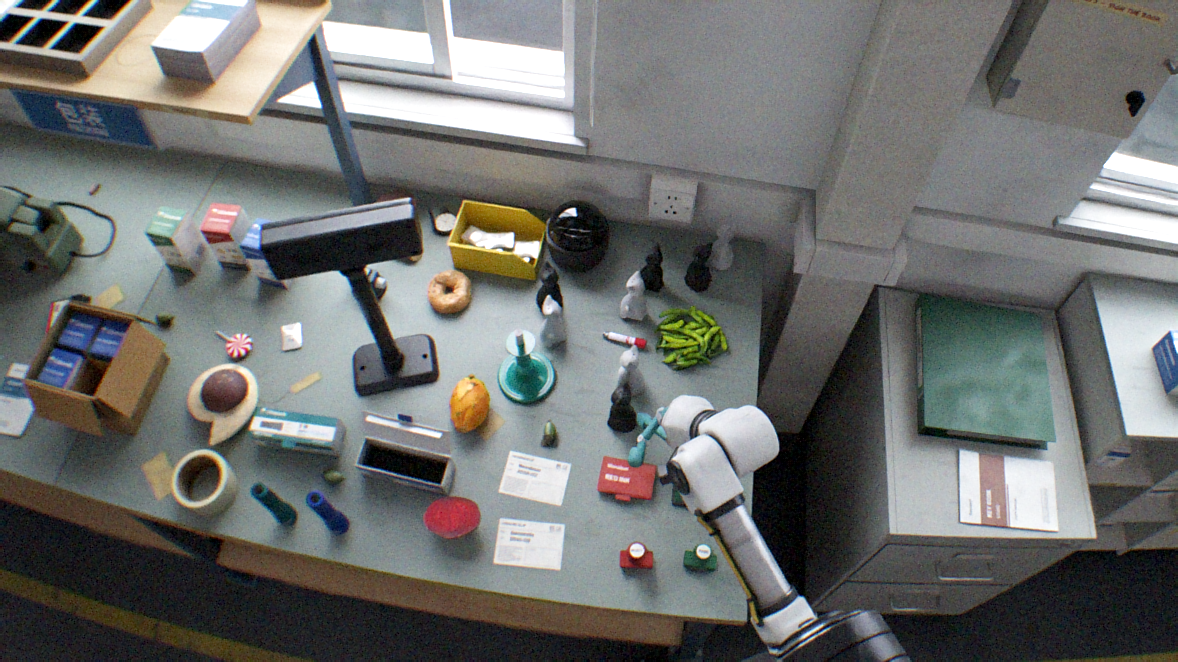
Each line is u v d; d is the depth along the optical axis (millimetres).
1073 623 1961
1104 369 1525
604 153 1399
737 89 1281
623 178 1415
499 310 1327
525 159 1374
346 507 1037
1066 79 1146
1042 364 1578
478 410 1152
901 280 1700
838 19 1170
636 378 1261
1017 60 1125
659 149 1391
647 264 1389
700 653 1718
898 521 1330
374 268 1313
